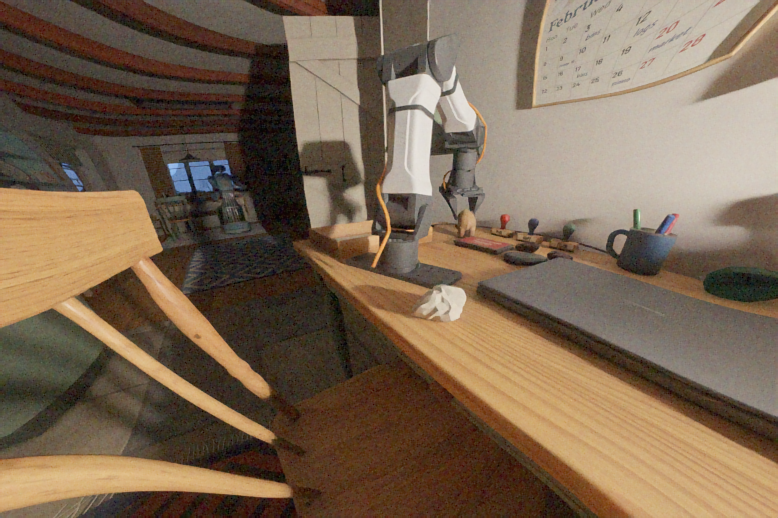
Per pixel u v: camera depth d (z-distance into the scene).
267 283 1.871
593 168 0.442
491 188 0.680
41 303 0.101
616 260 0.432
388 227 0.336
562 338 0.211
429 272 0.359
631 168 0.381
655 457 0.099
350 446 0.329
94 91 1.946
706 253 0.323
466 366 0.184
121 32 1.327
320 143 1.245
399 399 0.424
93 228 0.140
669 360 0.141
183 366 0.953
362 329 1.273
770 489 0.092
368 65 1.033
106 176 3.197
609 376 0.159
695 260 0.338
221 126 3.719
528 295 0.257
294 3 1.065
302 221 3.940
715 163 0.286
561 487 0.150
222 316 1.386
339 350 0.773
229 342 1.144
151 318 1.330
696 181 0.307
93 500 0.476
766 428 0.105
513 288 0.276
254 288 1.782
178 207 3.475
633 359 0.156
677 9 0.280
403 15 0.646
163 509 0.452
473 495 0.249
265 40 1.428
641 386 0.144
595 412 0.130
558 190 0.525
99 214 0.146
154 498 0.469
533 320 0.237
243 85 2.181
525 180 0.585
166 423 0.666
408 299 0.297
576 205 0.503
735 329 0.169
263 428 0.252
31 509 0.481
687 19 0.276
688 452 0.100
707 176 0.296
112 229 0.158
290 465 0.289
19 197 0.104
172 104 2.453
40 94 1.976
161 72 1.597
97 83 1.780
